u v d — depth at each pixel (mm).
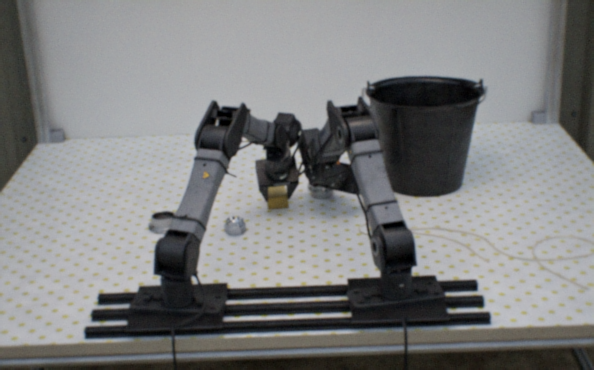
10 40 3030
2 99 3097
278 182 2368
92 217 2459
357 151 1967
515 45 2972
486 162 2726
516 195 2488
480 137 2934
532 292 1991
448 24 2945
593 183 2545
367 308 1893
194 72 2998
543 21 2944
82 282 2114
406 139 2425
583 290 1990
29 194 2629
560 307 1927
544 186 2539
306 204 2486
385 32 2953
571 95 3151
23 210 2522
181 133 3074
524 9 2929
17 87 3088
